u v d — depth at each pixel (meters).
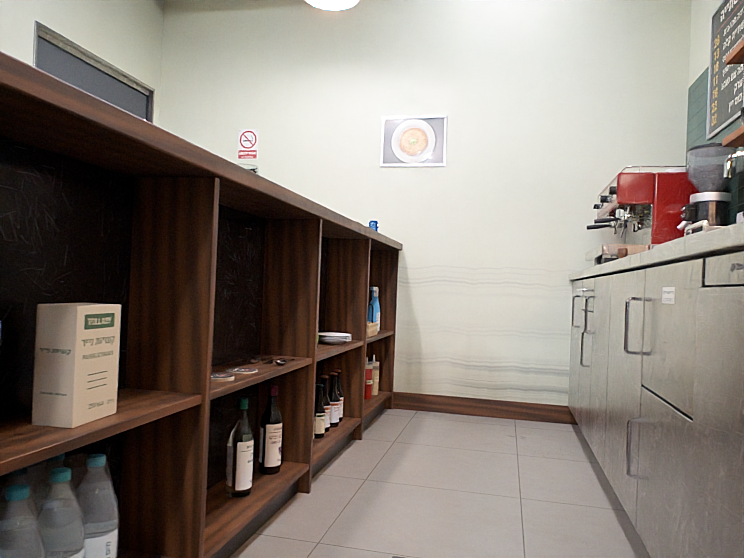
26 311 1.104
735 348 0.955
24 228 1.092
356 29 3.798
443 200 3.650
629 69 3.412
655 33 3.382
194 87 4.062
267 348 2.165
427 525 1.880
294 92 3.891
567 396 3.462
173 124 4.095
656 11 3.383
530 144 3.534
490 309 3.573
